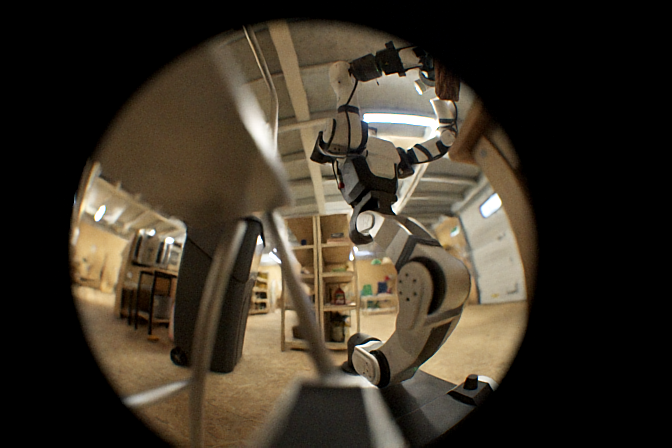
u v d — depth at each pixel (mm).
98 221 2744
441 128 399
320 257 1550
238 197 172
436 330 296
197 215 202
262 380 743
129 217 3068
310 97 1236
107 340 516
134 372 398
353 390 97
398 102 1131
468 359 533
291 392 101
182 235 4672
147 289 1417
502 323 723
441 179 2037
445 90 167
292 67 801
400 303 305
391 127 1493
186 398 408
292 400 88
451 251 3098
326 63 840
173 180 126
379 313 4081
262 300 4934
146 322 1417
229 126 85
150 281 1746
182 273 853
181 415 291
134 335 864
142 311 1426
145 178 111
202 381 137
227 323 847
